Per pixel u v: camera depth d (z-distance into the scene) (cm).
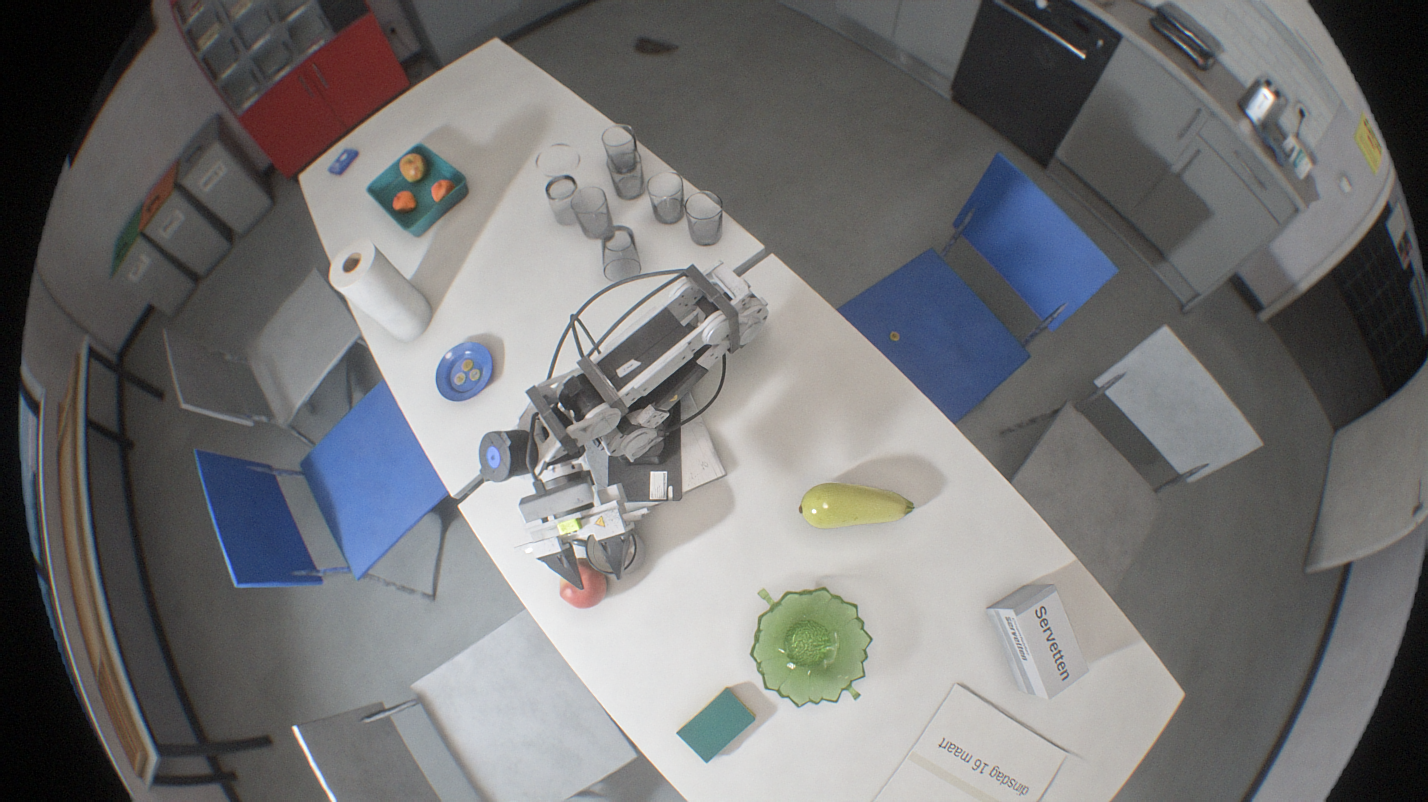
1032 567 82.9
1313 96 81.0
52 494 75.8
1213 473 159.6
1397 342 135.6
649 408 71.2
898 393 94.0
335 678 141.0
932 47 202.3
